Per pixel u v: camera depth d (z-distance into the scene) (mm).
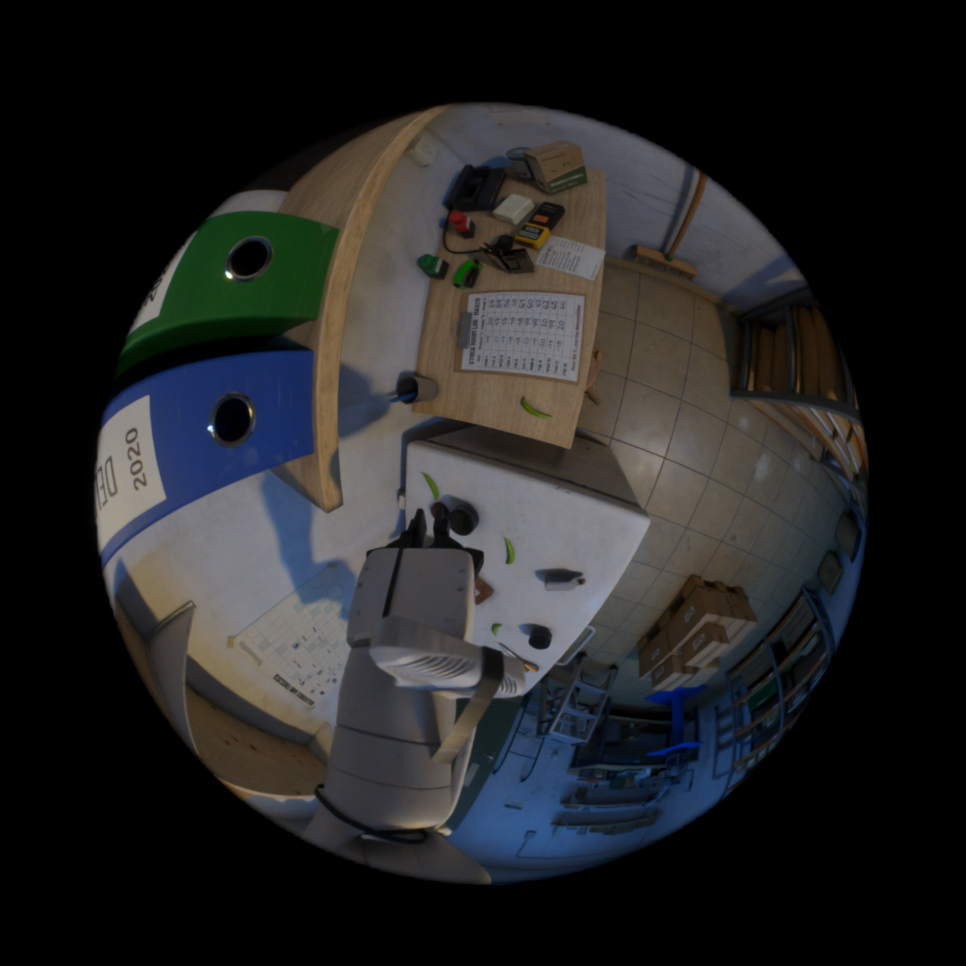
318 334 112
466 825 705
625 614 1434
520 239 343
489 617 718
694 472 969
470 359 540
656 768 840
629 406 1028
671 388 891
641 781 920
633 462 1117
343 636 620
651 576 1265
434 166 202
